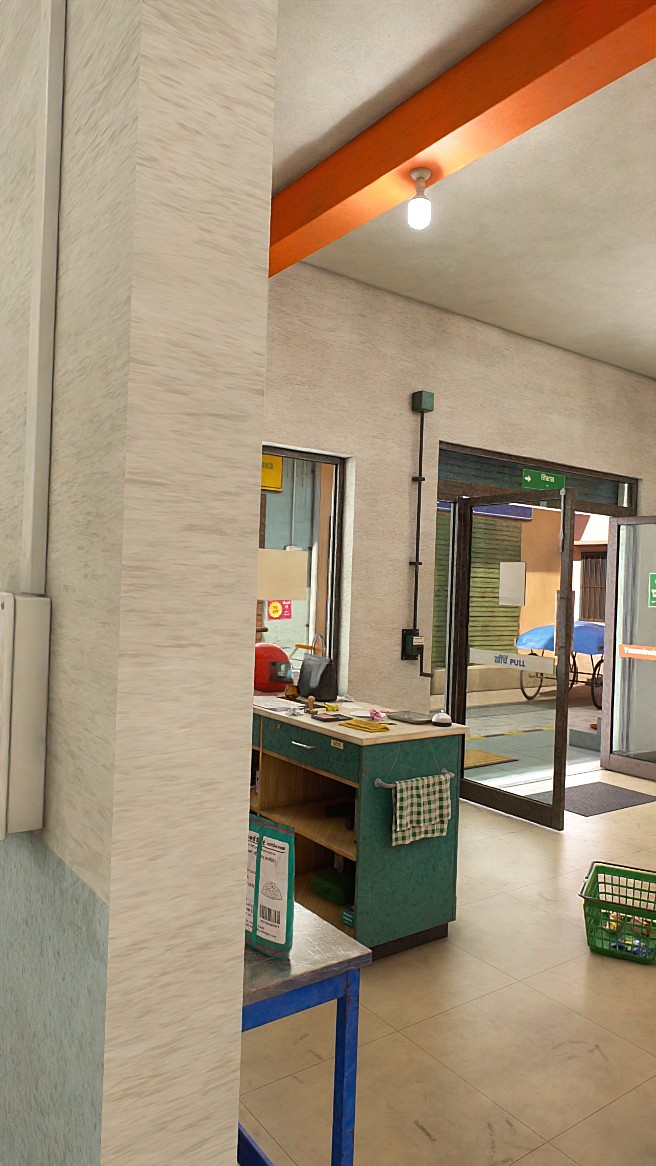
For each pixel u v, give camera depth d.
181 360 0.613
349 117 3.089
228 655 0.643
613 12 2.228
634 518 6.254
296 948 1.379
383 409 4.887
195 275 0.618
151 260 0.596
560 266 4.427
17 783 0.711
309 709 3.415
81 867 0.640
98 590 0.627
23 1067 0.758
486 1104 2.182
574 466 6.080
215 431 0.632
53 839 0.702
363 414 4.793
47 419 0.742
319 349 4.589
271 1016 1.276
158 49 0.596
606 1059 2.414
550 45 2.408
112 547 0.604
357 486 4.777
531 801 4.844
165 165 0.602
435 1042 2.472
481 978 2.890
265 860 1.359
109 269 0.628
